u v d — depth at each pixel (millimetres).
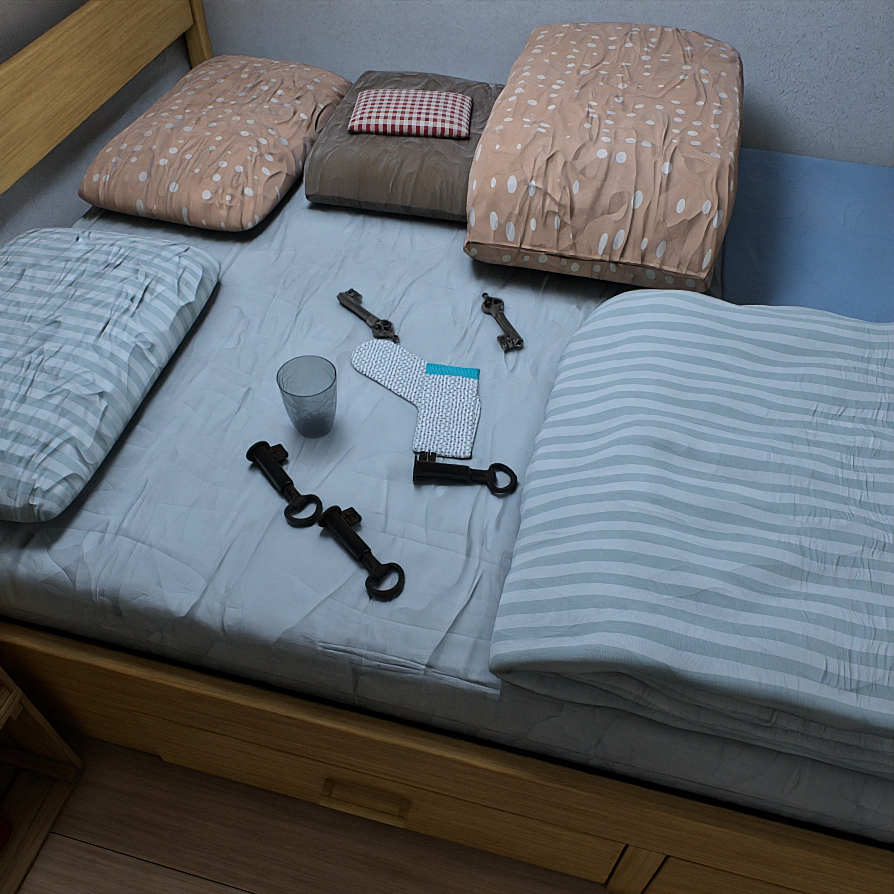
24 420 1107
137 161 1553
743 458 1029
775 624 880
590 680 929
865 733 843
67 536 1115
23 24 1518
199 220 1529
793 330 1182
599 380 1171
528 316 1419
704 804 1004
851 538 949
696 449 1039
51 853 1299
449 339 1380
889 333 1183
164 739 1282
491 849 1265
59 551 1102
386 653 1014
